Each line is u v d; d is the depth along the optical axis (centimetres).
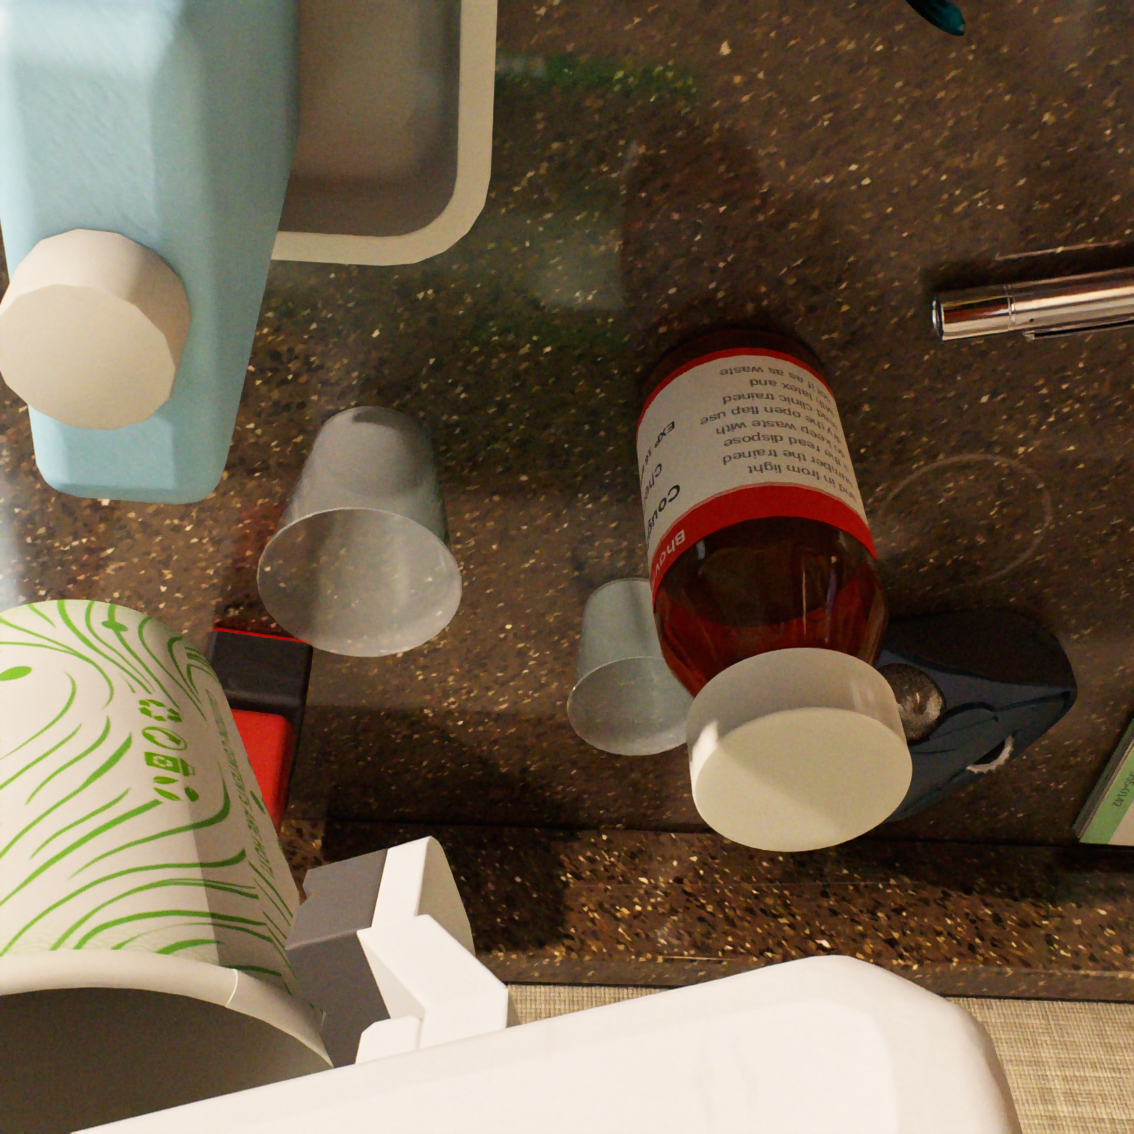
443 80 36.7
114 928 16.2
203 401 25.6
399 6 35.9
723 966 53.7
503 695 52.3
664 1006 11.6
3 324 22.4
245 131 26.9
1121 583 49.7
